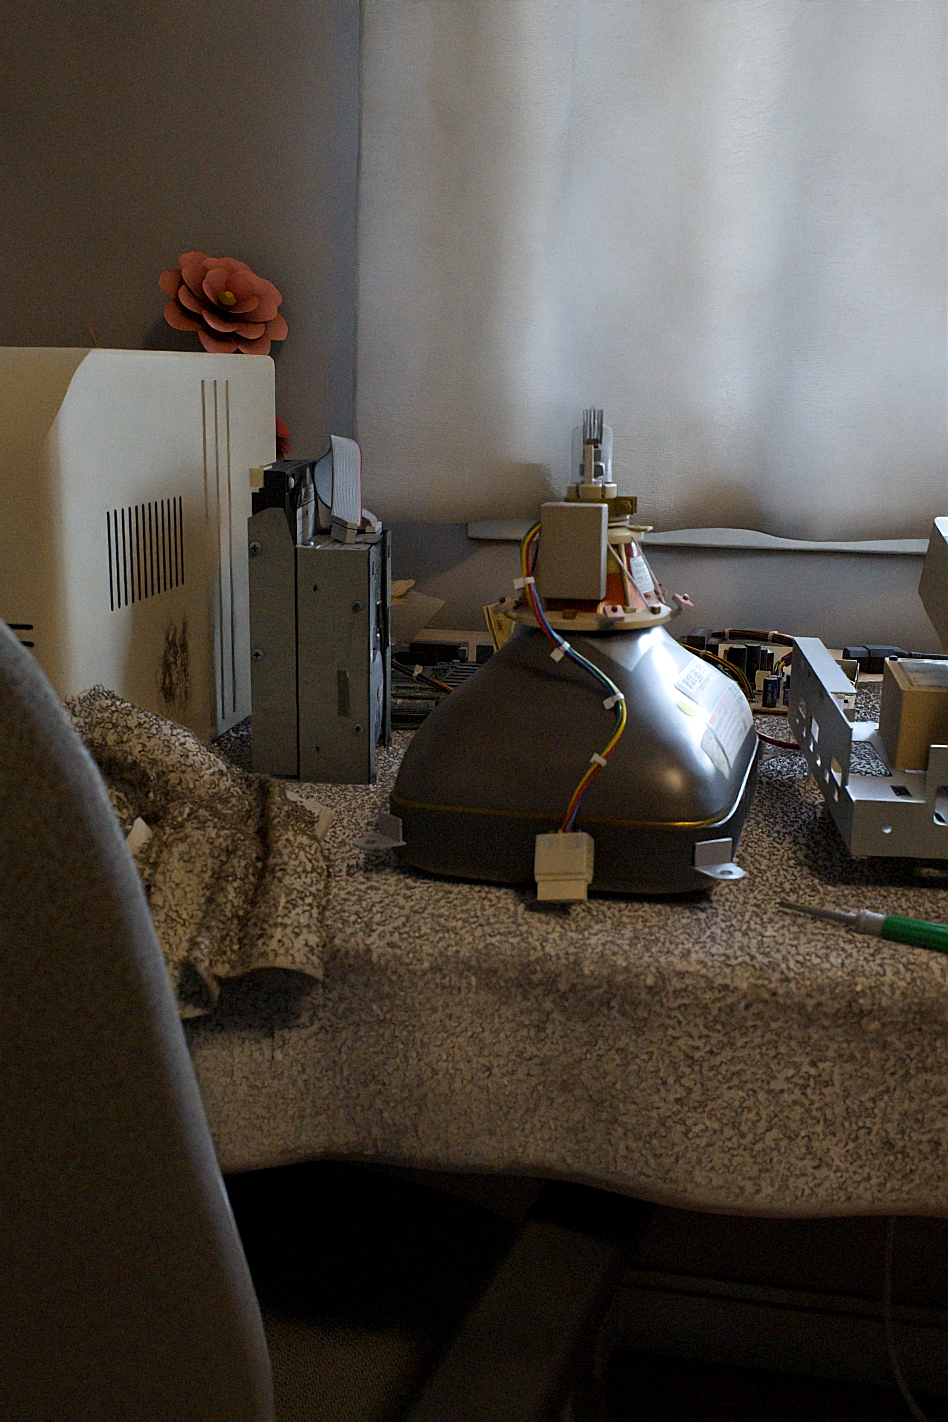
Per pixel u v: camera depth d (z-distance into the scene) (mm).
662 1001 584
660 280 1147
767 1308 1431
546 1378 558
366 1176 985
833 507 1145
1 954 396
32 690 386
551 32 1192
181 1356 477
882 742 832
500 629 1087
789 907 627
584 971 590
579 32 1138
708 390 1217
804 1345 1433
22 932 395
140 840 637
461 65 1155
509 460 1275
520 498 1286
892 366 1134
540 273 1240
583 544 667
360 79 1179
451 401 1219
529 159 1218
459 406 1224
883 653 1166
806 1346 1432
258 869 634
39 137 1322
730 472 1232
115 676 758
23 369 698
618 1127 606
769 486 1191
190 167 1301
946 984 566
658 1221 1449
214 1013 631
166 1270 455
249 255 1309
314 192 1284
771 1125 589
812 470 1142
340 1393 770
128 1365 475
